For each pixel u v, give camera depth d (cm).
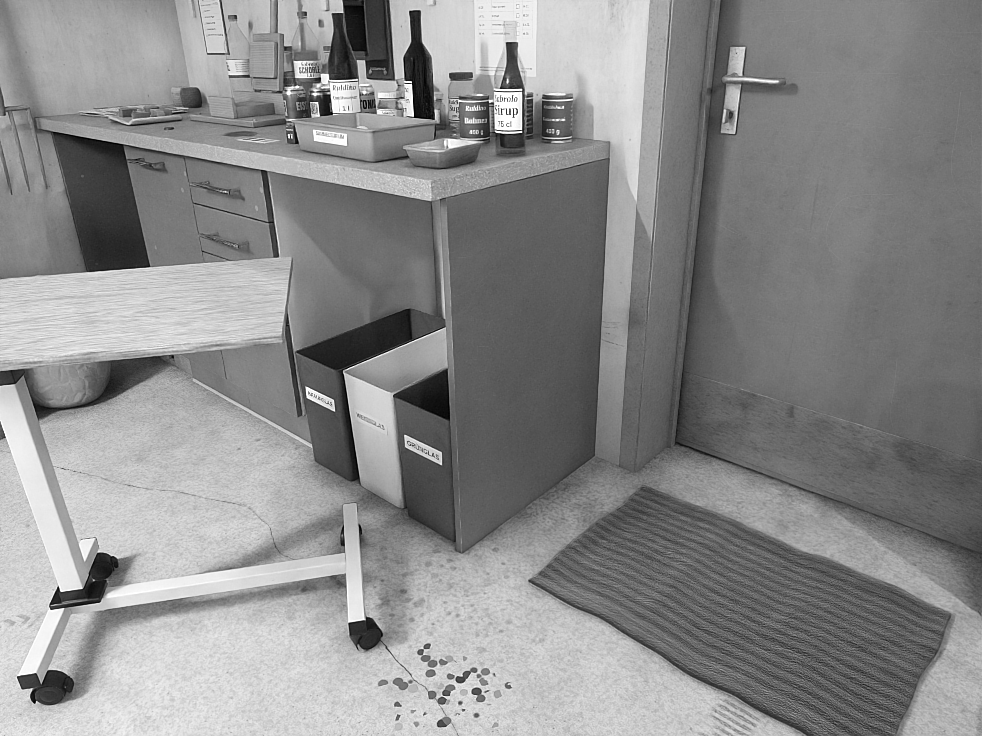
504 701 137.8
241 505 196.4
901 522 182.0
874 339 171.7
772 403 194.7
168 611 160.7
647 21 161.2
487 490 177.6
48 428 236.6
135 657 148.9
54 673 138.7
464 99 172.8
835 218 168.4
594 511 191.4
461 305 151.6
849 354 176.8
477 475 172.7
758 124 172.9
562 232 172.1
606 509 192.1
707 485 201.2
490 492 178.8
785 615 155.4
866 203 162.9
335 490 202.1
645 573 168.6
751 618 155.1
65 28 259.4
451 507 175.6
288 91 204.1
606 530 182.9
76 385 242.8
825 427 187.0
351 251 207.7
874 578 164.8
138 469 213.4
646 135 169.9
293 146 178.6
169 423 238.3
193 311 124.6
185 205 211.8
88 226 280.0
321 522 189.1
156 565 174.7
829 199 167.9
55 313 125.0
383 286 220.7
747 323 191.9
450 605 161.1
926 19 144.2
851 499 188.7
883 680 139.5
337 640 152.4
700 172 184.6
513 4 182.7
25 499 200.4
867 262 167.0
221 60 277.2
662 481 203.3
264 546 180.6
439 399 188.7
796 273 178.8
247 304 127.3
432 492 178.7
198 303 128.2
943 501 173.3
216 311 124.4
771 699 136.0
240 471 211.6
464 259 148.4
